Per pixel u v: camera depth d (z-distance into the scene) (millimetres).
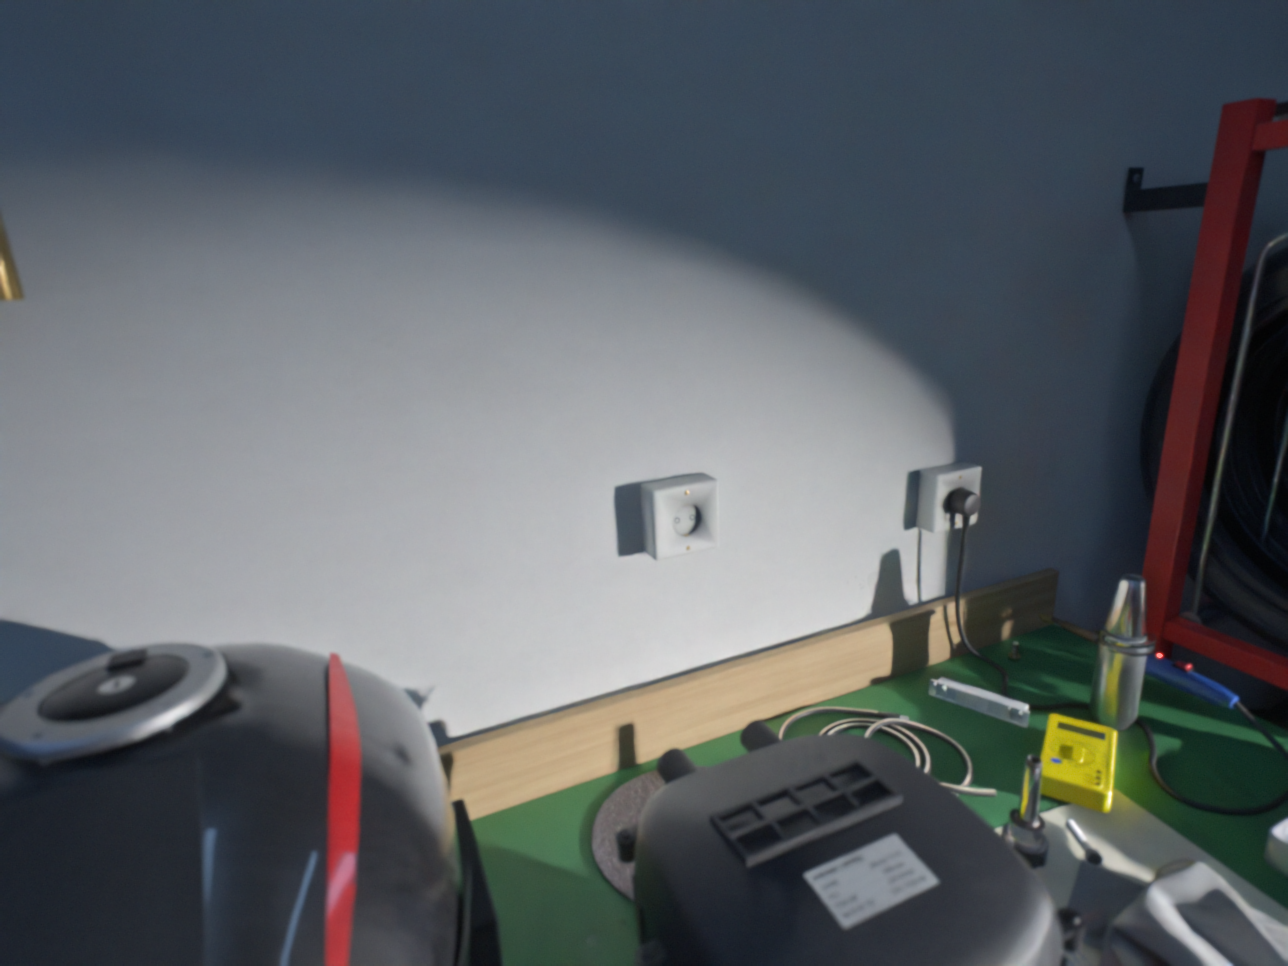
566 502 815
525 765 838
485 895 564
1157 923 620
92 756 413
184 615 679
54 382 598
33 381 592
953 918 457
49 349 592
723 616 946
